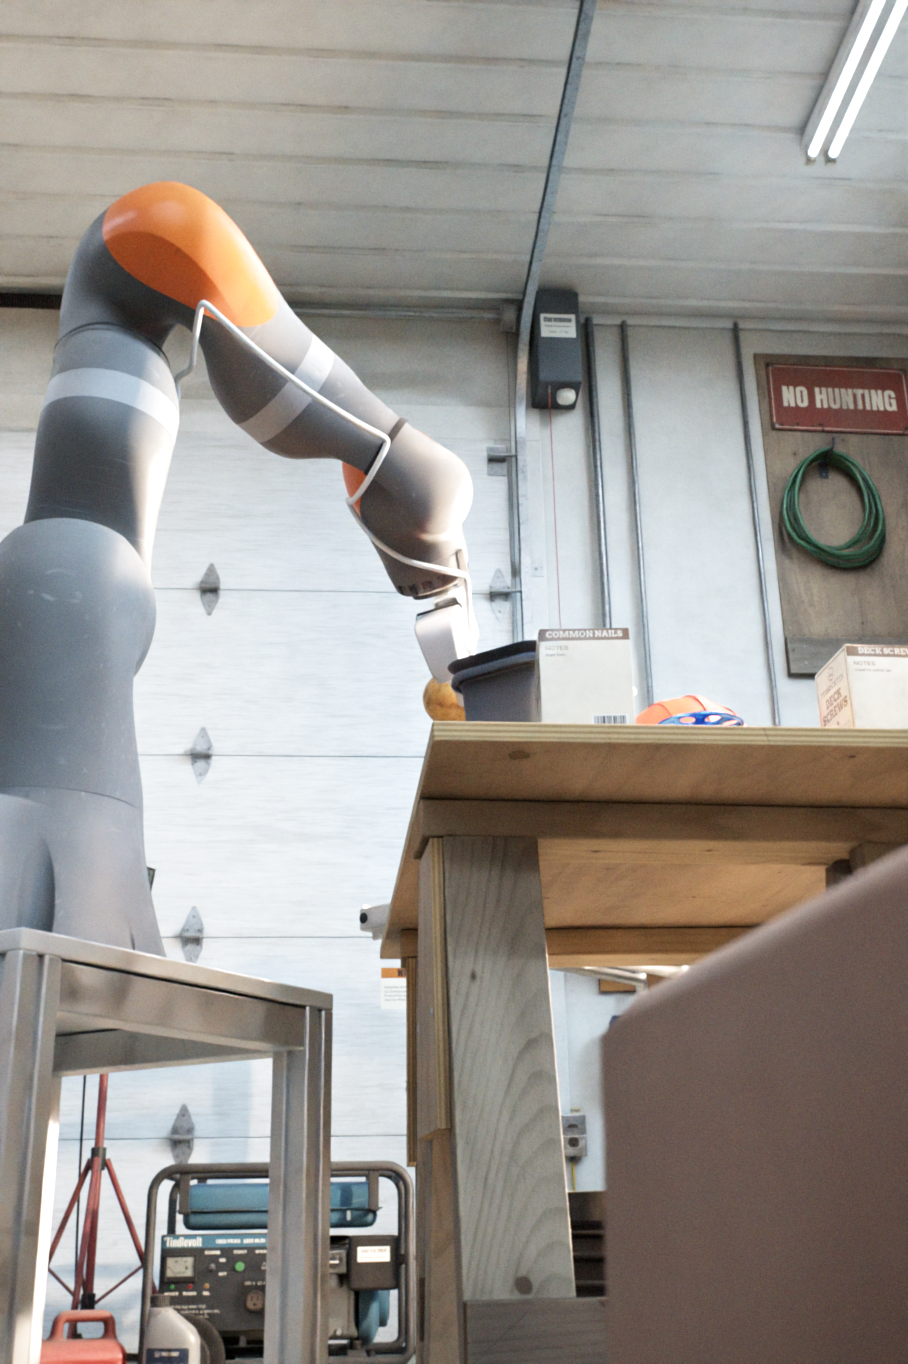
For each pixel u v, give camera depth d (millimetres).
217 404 5203
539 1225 1123
